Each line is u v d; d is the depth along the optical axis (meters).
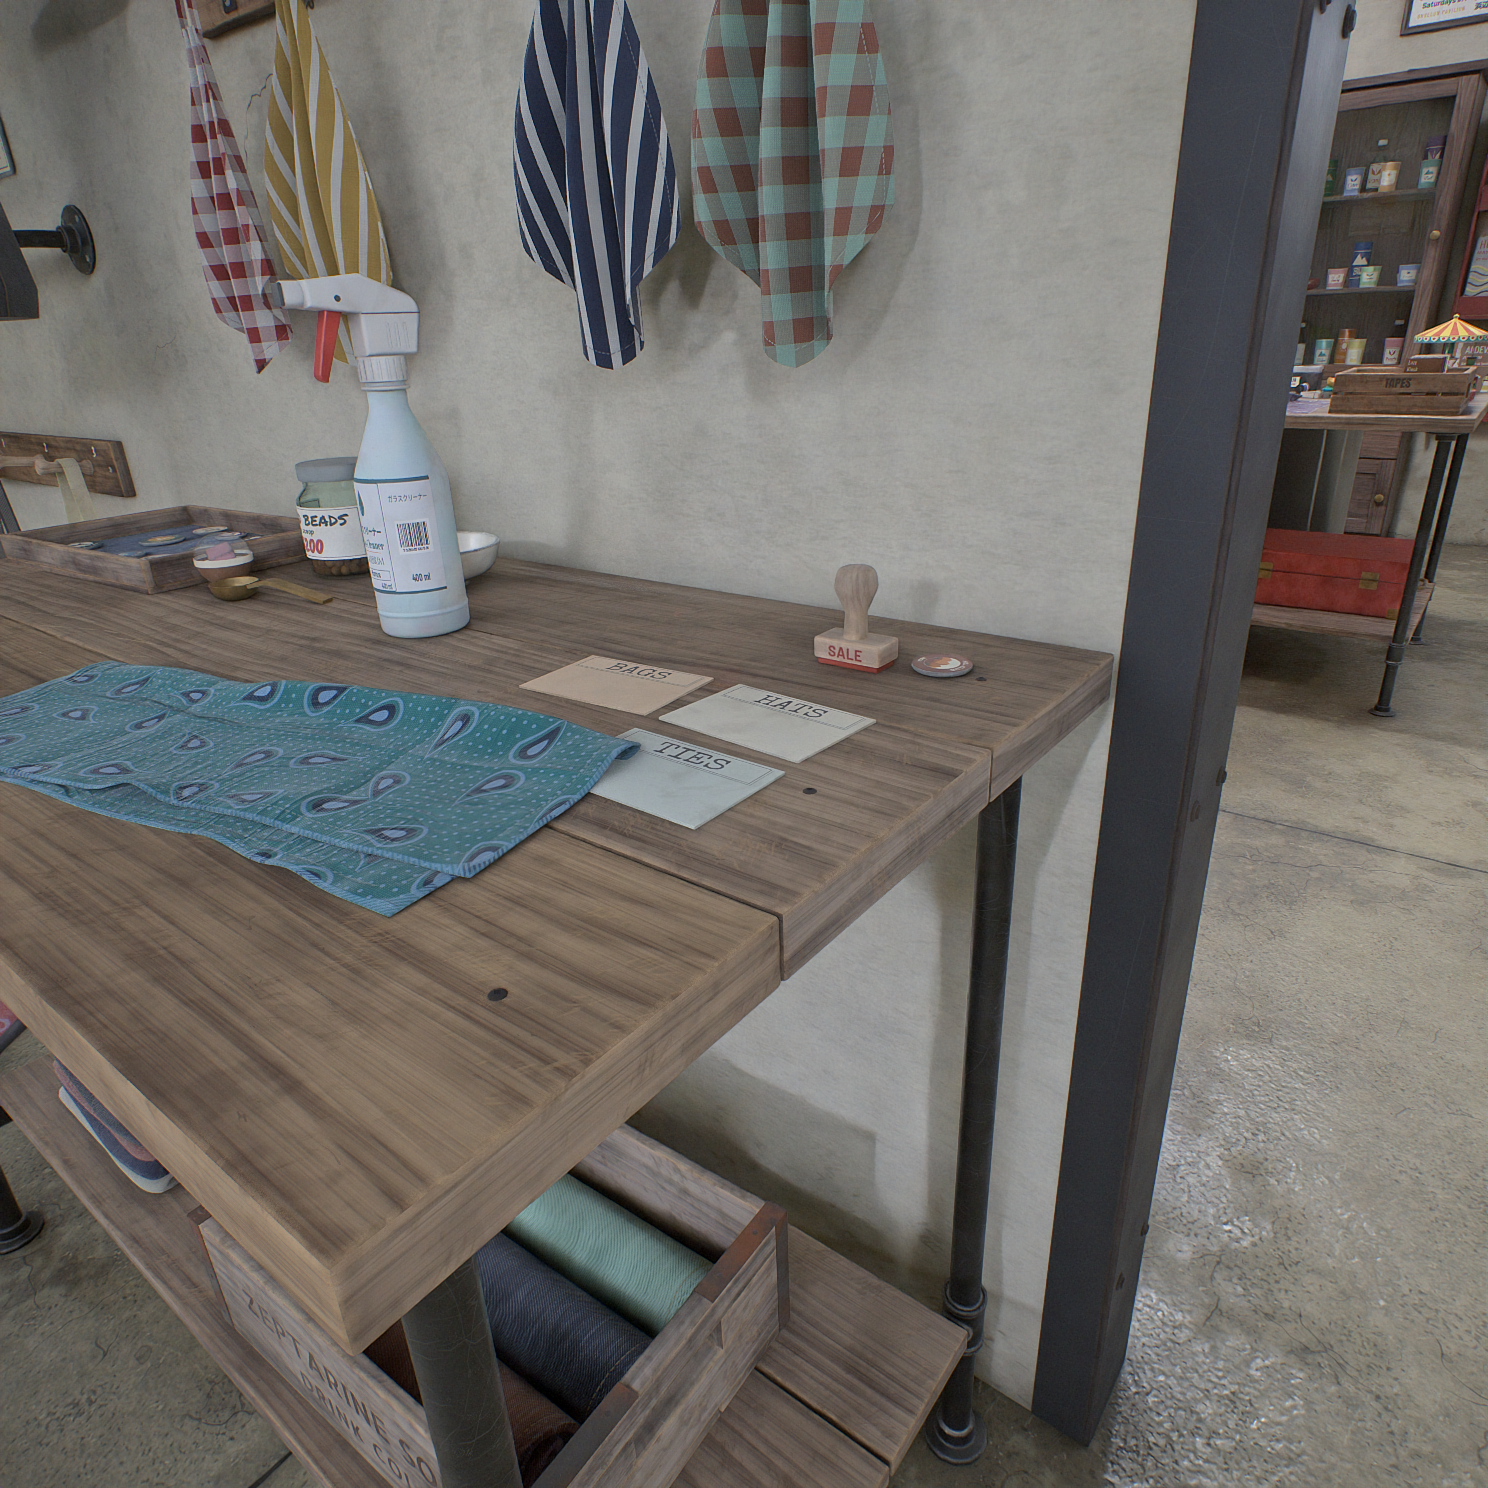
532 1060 0.293
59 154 1.266
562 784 0.463
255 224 0.953
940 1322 0.812
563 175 0.708
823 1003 0.918
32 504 1.748
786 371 0.715
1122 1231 0.792
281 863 0.400
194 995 0.329
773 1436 0.733
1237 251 0.521
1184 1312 1.017
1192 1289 1.040
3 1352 1.024
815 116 0.586
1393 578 2.527
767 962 0.359
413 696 0.547
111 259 1.274
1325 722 2.439
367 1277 0.239
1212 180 0.517
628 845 0.414
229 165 0.914
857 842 0.409
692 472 0.801
